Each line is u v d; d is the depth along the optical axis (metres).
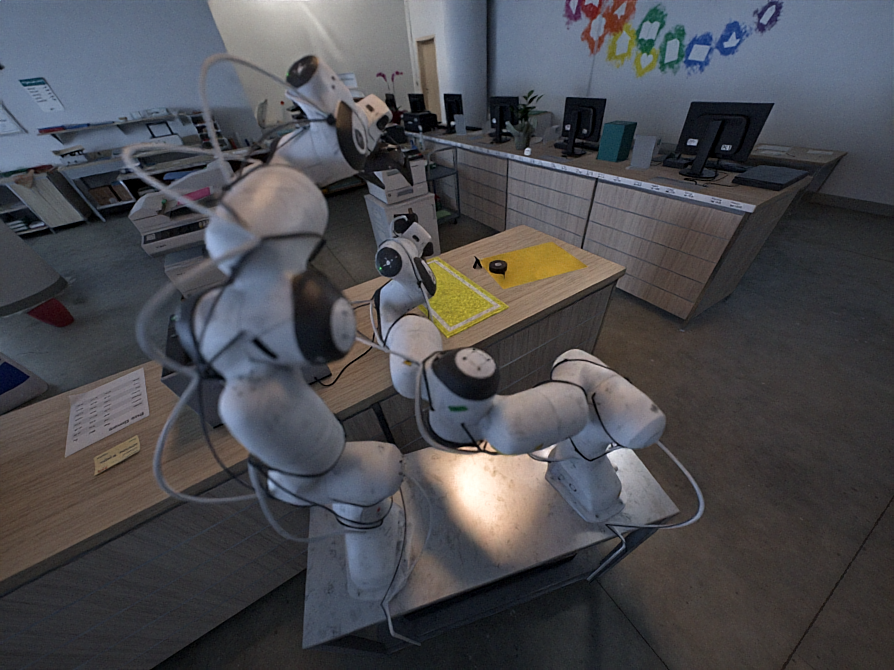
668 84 4.504
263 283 0.361
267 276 0.360
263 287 0.360
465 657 1.194
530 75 6.284
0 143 5.164
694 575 1.313
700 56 4.104
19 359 2.877
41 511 0.774
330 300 0.366
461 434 0.553
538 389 0.574
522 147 3.104
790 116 3.677
